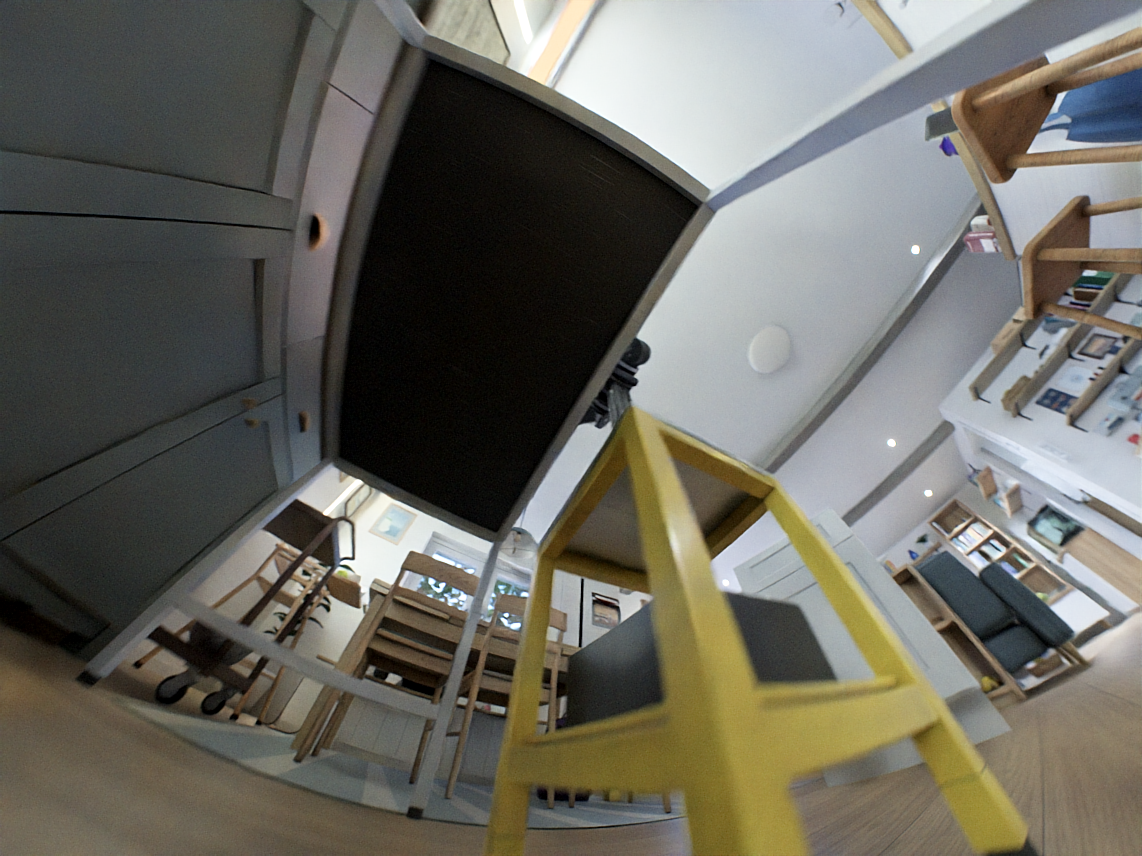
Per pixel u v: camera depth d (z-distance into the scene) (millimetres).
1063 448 1134
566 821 456
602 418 1114
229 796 144
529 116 422
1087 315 346
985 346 1847
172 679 349
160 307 281
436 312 619
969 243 820
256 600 1280
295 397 725
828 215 1536
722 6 962
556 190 495
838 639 715
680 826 394
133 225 195
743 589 1117
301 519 909
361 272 566
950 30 67
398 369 691
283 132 321
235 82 212
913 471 2514
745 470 390
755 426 2406
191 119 194
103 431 244
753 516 431
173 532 420
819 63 1057
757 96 1220
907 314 1706
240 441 571
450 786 574
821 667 194
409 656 825
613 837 341
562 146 452
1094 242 383
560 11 998
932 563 1179
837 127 168
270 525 961
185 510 445
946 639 931
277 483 773
